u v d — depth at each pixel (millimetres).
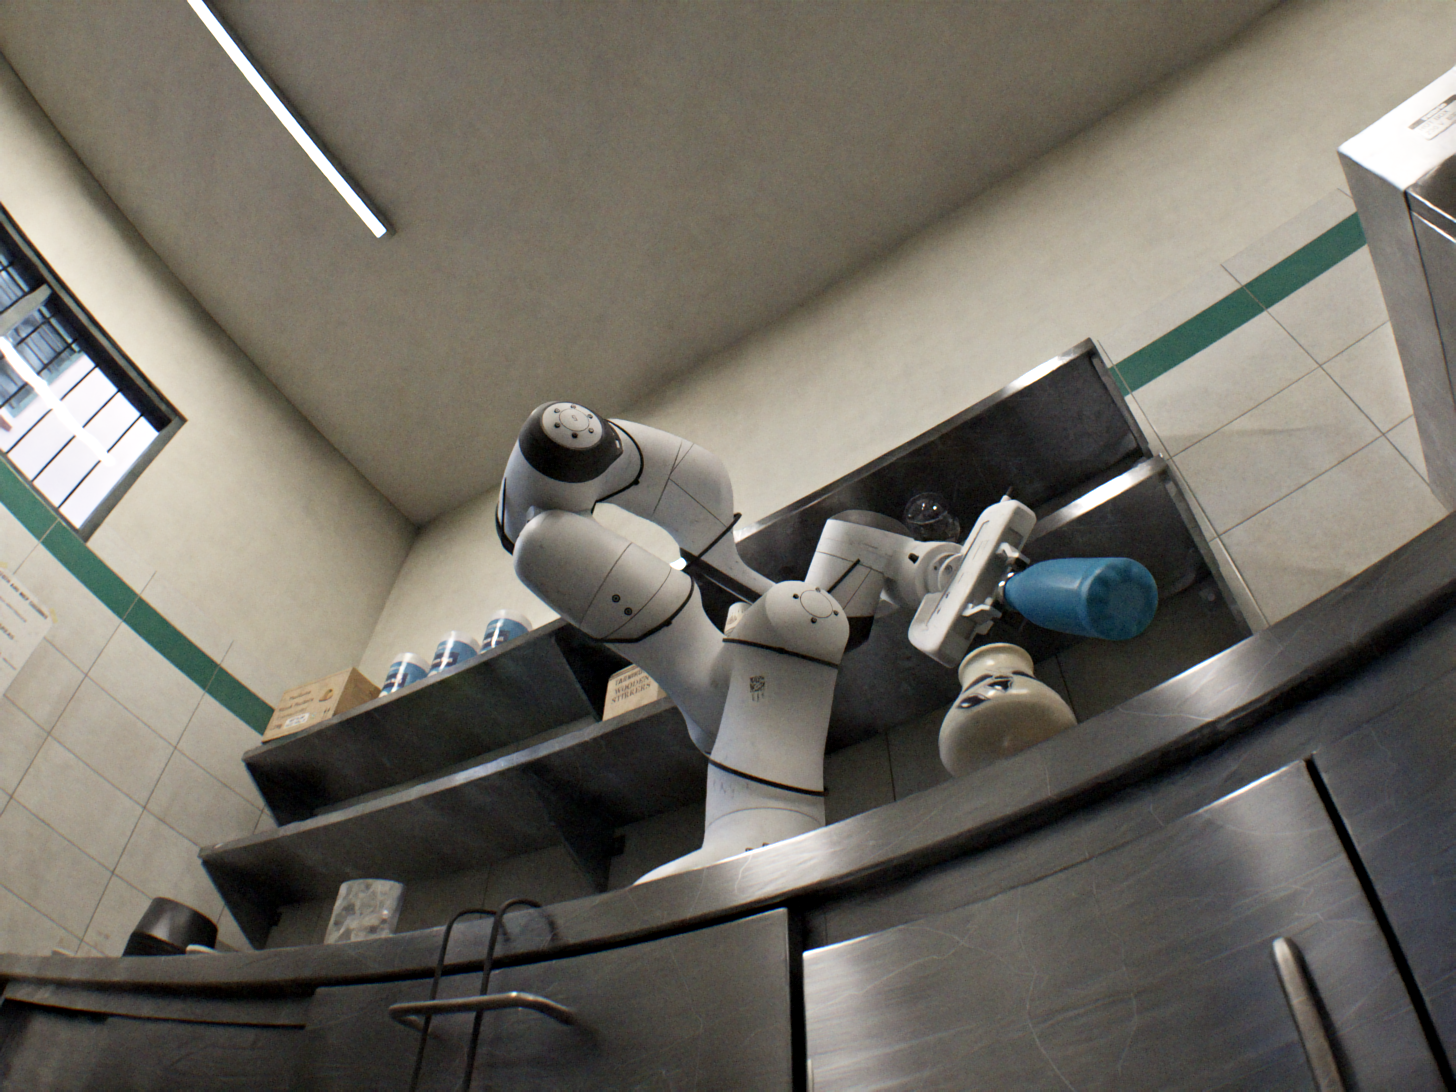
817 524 1508
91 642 1761
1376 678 358
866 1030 343
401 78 2446
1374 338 1301
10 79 2360
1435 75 1683
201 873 1628
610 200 2605
